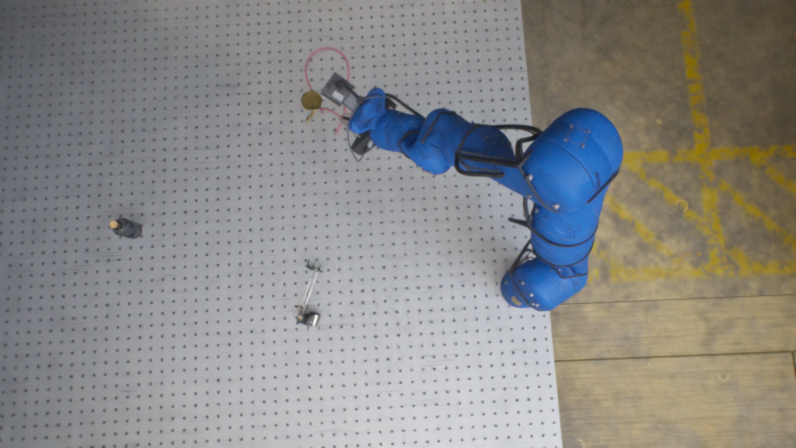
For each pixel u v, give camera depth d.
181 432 1.319
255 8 1.483
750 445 2.162
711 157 2.339
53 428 1.323
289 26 1.474
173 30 1.476
